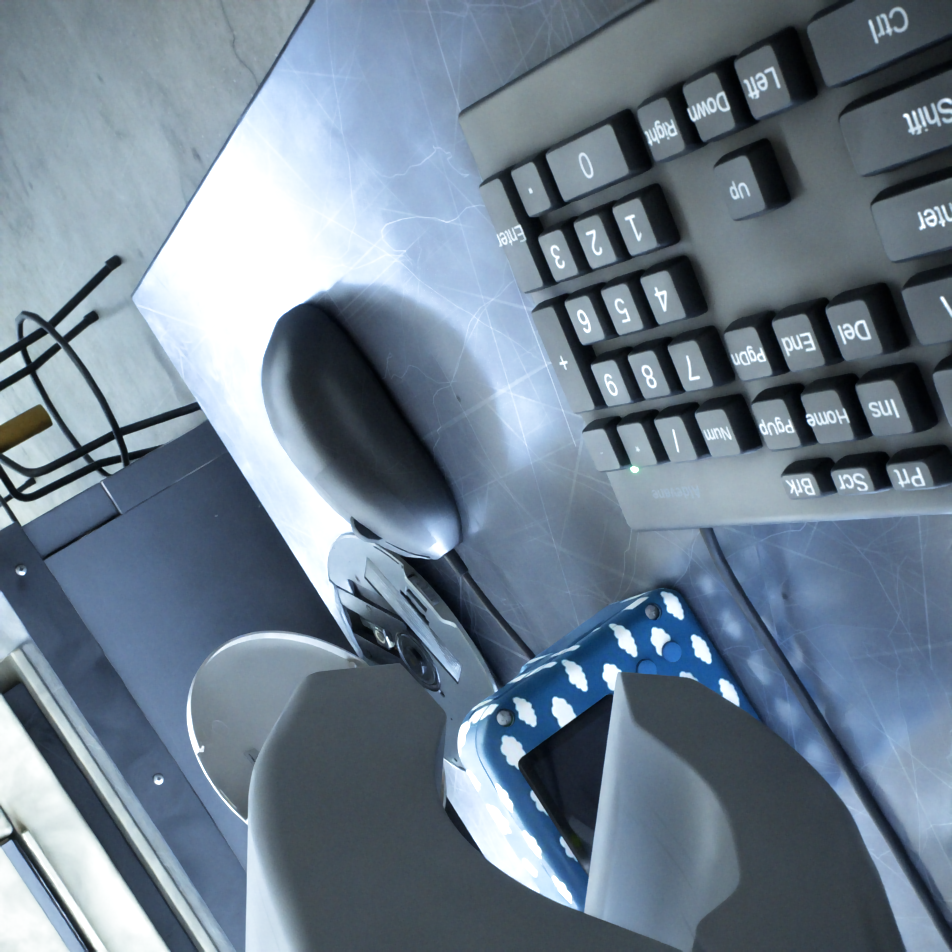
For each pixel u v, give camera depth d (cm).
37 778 162.5
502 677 69.4
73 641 157.6
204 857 159.6
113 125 340.6
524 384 54.4
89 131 353.1
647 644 52.5
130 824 165.6
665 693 25.0
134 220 360.2
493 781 50.9
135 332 400.6
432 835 20.1
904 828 50.7
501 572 63.8
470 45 46.7
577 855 50.7
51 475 549.6
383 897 19.0
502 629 66.7
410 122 51.4
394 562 69.3
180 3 286.8
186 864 158.9
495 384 56.0
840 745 50.8
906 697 46.8
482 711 51.4
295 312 64.1
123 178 352.0
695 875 22.3
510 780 50.4
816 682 50.1
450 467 62.3
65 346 371.6
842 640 47.8
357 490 62.7
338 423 62.3
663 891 23.4
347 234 58.8
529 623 64.3
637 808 23.8
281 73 56.4
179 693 161.0
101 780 165.1
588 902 28.0
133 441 452.2
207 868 159.5
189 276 73.3
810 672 50.0
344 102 54.0
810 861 20.1
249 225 65.2
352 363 62.4
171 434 421.7
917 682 46.0
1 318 491.5
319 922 18.5
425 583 68.0
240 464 81.5
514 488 59.0
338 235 59.4
